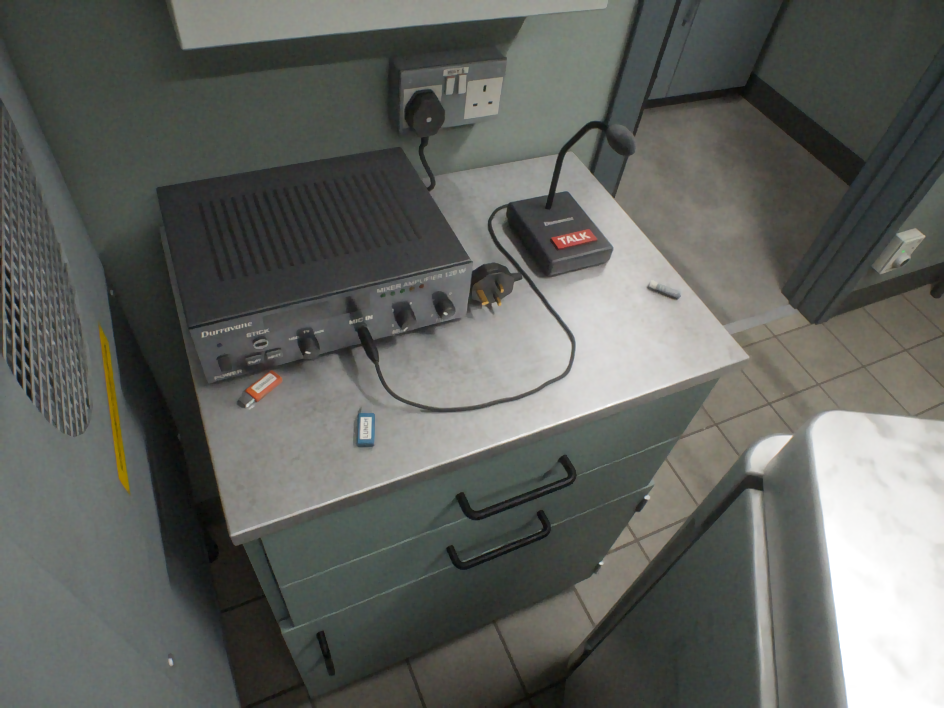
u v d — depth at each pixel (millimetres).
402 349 749
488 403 709
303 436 663
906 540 524
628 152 696
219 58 712
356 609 910
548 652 1365
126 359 793
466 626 1264
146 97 710
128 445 659
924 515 541
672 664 733
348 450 659
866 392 1927
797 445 591
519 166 1000
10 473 334
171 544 738
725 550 662
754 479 673
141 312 929
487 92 845
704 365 784
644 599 900
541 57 890
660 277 875
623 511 1110
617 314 822
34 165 583
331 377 713
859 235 1845
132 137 736
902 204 1712
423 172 955
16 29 610
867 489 551
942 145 1572
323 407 688
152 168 774
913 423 603
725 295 2126
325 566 748
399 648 1176
